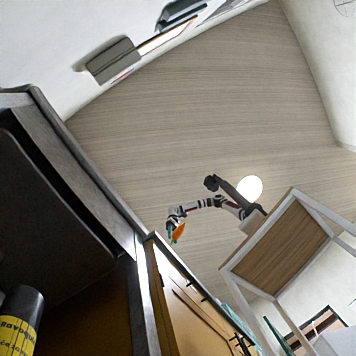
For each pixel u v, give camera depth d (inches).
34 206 21.70
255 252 37.01
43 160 22.47
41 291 24.94
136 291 21.57
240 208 51.96
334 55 98.78
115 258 25.67
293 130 132.11
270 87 120.69
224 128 122.83
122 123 110.92
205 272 151.24
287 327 140.00
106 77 34.48
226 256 150.61
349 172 153.33
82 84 49.02
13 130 19.71
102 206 26.49
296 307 147.98
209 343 26.01
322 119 134.21
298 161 139.72
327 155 143.65
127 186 121.55
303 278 162.77
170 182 126.00
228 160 129.18
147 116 112.48
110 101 106.28
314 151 140.20
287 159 137.43
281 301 158.33
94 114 106.52
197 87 112.96
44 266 24.00
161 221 132.21
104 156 114.03
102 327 23.91
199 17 54.62
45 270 24.18
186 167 125.25
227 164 129.81
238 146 127.81
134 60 34.56
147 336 16.62
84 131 107.96
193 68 109.44
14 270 23.31
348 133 125.27
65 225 23.09
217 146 125.22
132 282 22.97
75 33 19.63
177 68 107.89
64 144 26.37
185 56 106.70
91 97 88.77
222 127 122.42
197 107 116.26
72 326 26.42
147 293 22.13
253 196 136.82
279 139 131.94
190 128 119.01
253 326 25.94
